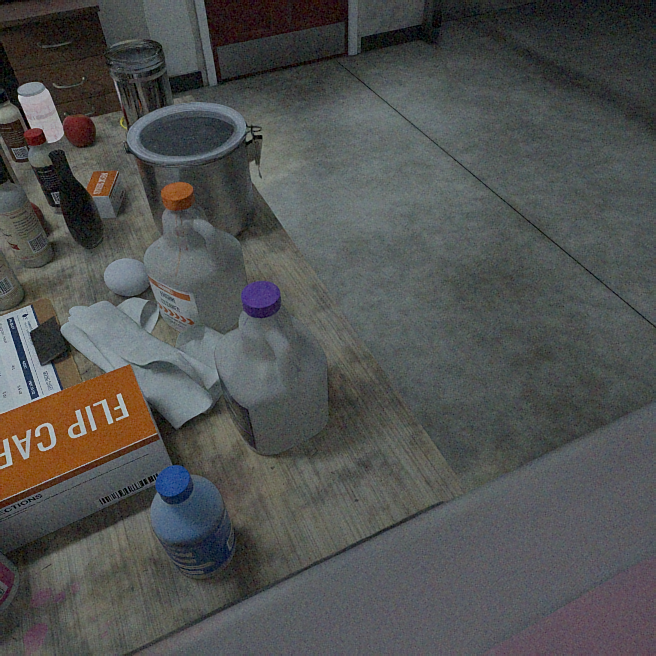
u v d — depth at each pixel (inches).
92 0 95.85
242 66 140.14
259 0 131.82
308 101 132.92
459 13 168.91
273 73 143.68
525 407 73.67
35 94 48.83
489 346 80.82
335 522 27.11
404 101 131.84
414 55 149.19
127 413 26.85
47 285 38.95
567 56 146.62
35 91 48.83
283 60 143.62
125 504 27.97
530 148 116.63
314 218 102.17
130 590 25.21
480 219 100.87
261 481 28.65
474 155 115.30
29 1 96.22
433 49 151.54
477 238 97.29
